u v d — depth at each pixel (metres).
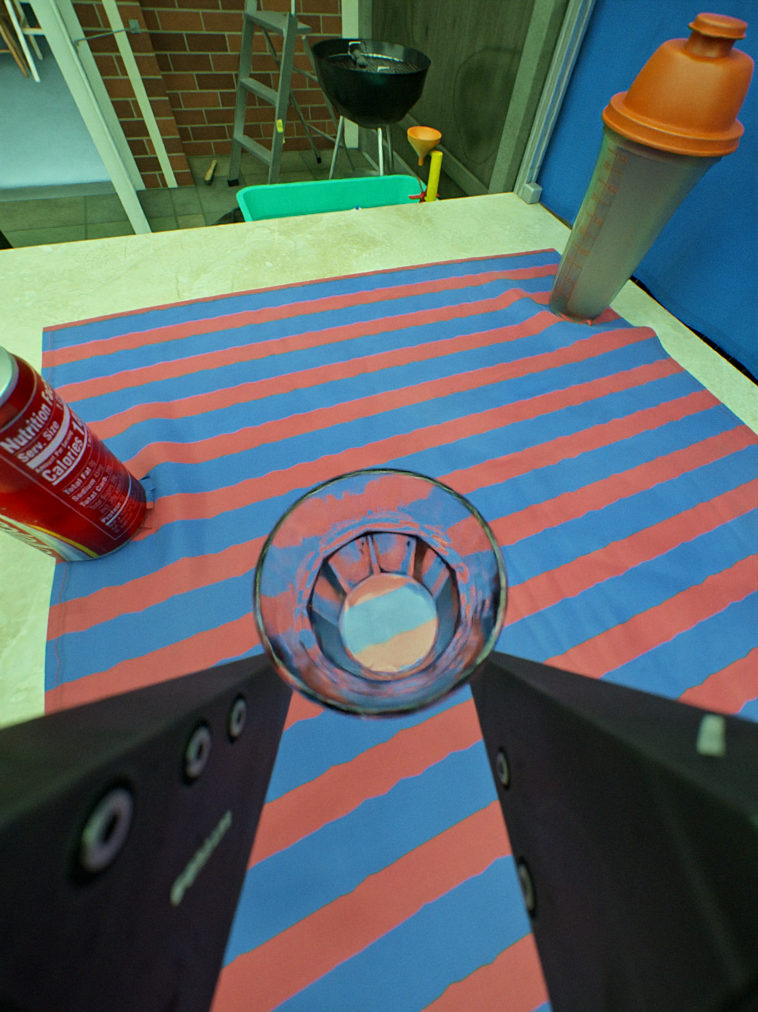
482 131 1.660
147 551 0.245
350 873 0.176
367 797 0.191
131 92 1.911
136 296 0.374
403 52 1.603
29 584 0.230
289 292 0.395
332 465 0.290
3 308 0.351
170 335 0.349
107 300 0.368
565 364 0.370
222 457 0.286
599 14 0.409
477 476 0.295
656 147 0.266
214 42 2.136
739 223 0.353
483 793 0.195
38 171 2.239
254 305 0.380
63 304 0.360
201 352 0.340
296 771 0.194
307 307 0.384
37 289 0.368
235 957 0.160
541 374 0.360
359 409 0.321
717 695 0.227
